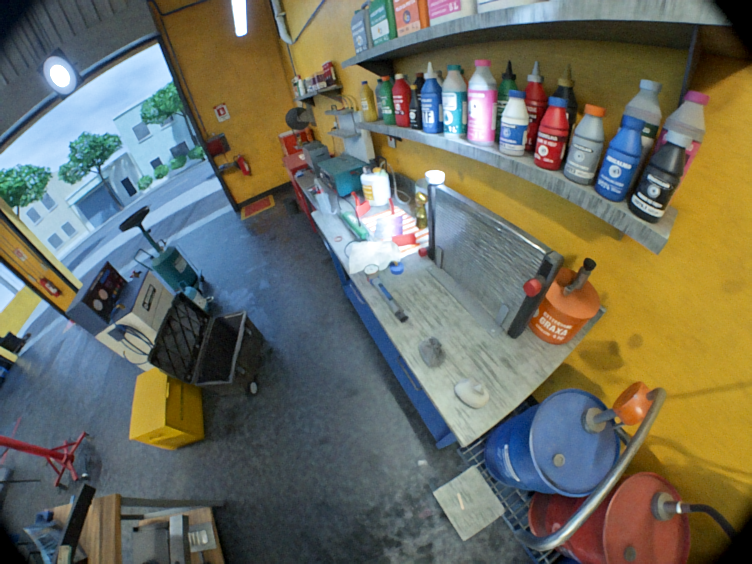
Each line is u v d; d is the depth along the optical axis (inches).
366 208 52.49
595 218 20.45
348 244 44.84
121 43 50.47
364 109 43.45
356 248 43.77
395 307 31.33
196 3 60.59
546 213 27.10
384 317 32.16
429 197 29.97
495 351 25.79
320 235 100.05
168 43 69.38
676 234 11.92
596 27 7.40
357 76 51.54
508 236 20.77
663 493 10.76
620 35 7.14
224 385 52.67
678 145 6.58
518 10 9.28
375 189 50.20
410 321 31.02
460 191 42.25
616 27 6.26
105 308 42.98
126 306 46.38
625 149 9.92
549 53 14.68
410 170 54.69
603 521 12.48
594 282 23.62
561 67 14.66
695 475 9.96
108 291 45.92
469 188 39.56
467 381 22.41
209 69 93.07
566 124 13.86
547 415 24.18
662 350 15.68
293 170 90.25
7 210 54.43
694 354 11.78
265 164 153.66
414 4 18.19
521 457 23.77
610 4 4.63
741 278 6.76
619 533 10.80
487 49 20.48
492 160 21.31
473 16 12.44
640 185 10.25
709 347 10.13
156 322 54.45
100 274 44.08
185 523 26.79
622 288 19.79
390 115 36.81
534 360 23.79
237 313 67.82
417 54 30.86
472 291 31.18
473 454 42.70
